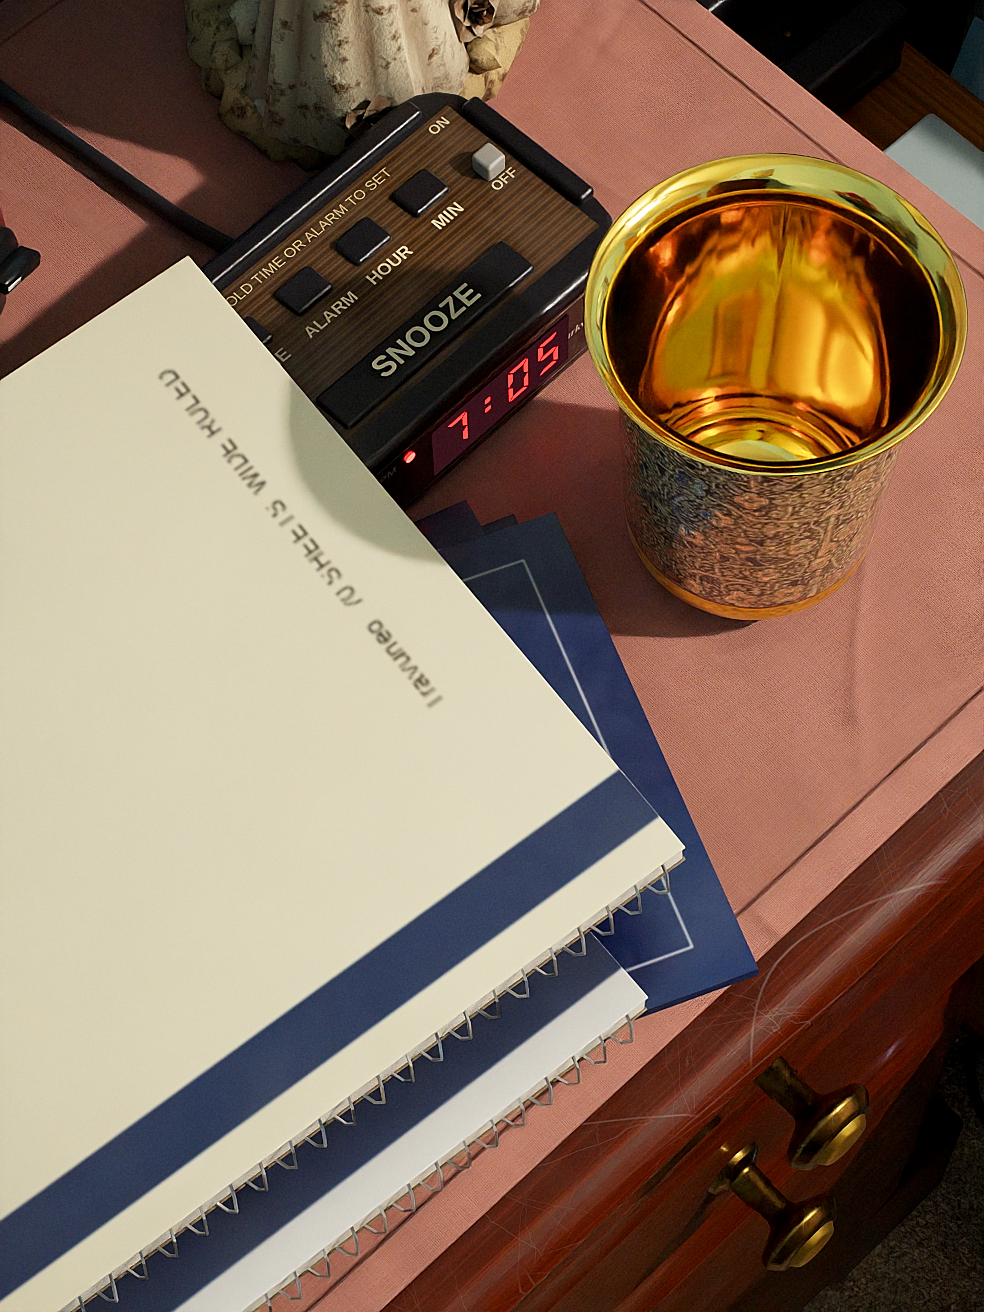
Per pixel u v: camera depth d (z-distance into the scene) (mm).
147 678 746
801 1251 920
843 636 802
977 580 809
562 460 828
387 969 712
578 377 840
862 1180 1158
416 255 810
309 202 815
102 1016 712
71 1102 704
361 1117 721
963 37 1272
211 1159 696
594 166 872
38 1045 710
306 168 872
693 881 758
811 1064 920
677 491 737
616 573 812
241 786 733
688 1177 899
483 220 814
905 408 710
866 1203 1208
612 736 776
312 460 768
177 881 724
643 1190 863
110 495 767
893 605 806
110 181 872
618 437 831
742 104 880
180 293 790
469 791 728
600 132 877
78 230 864
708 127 877
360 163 821
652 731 777
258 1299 704
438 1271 731
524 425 833
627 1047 751
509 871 720
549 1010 733
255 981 713
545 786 728
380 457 783
